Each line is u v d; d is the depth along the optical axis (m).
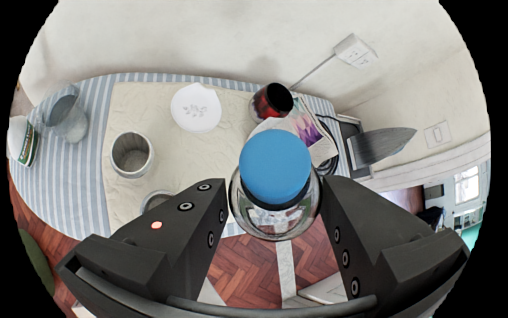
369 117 0.744
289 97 0.423
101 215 0.265
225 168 0.402
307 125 0.542
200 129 0.383
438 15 0.178
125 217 0.286
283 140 0.068
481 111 0.225
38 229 0.576
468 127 0.314
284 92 0.428
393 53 0.408
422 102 0.506
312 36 0.375
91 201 0.261
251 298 1.176
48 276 0.406
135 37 0.293
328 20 0.321
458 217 2.344
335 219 0.081
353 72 0.527
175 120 0.353
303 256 1.471
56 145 0.239
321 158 0.497
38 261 0.370
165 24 0.288
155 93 0.366
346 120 0.693
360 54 0.389
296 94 0.566
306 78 0.540
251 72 0.502
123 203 0.290
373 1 0.243
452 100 0.373
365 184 0.759
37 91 0.265
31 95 0.256
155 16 0.261
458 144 0.368
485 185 1.512
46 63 0.211
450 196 2.849
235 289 1.149
